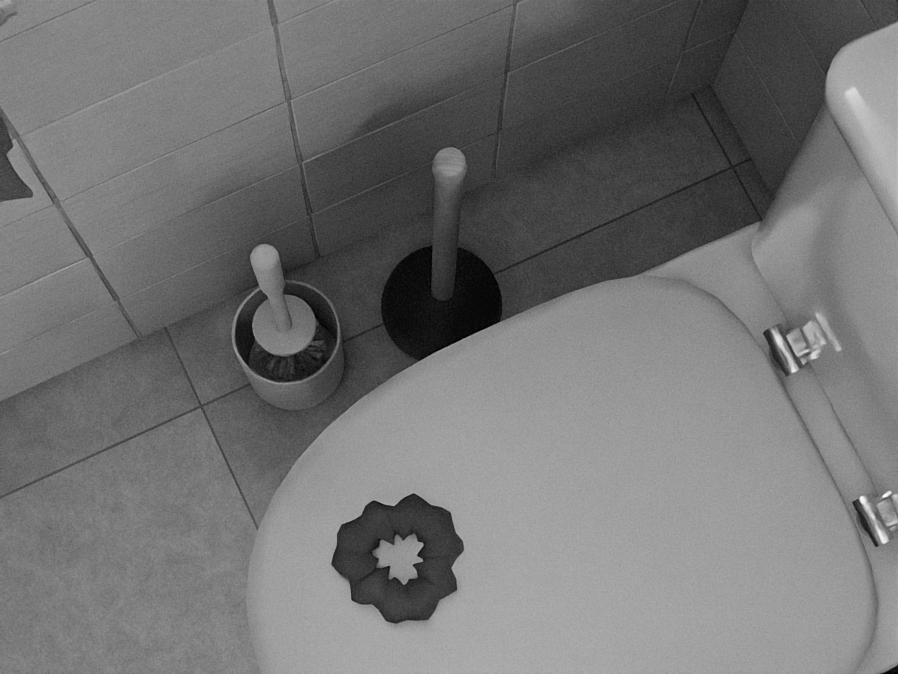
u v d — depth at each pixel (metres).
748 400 1.359
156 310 1.769
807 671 1.314
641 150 1.885
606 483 1.342
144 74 1.246
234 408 1.817
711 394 1.359
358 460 1.348
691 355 1.367
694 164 1.882
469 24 1.436
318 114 1.471
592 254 1.858
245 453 1.807
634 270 1.855
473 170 1.809
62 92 1.213
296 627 1.318
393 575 1.325
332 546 1.331
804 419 1.406
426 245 1.859
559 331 1.373
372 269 1.852
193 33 1.220
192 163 1.447
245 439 1.810
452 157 1.395
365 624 1.317
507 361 1.367
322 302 1.731
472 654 1.311
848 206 1.161
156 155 1.396
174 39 1.216
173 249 1.623
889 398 1.255
